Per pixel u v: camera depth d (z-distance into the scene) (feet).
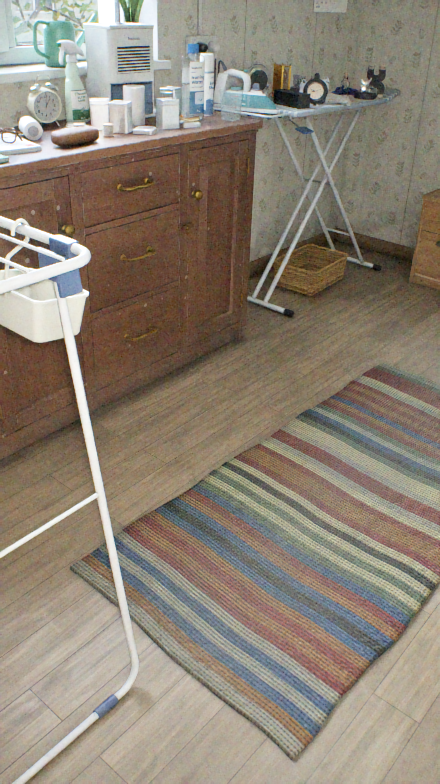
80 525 5.804
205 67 7.322
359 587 5.266
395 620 4.982
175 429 7.115
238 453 6.785
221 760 4.044
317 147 9.175
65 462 6.562
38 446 6.773
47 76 6.486
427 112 10.710
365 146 11.650
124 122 6.454
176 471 6.500
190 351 8.083
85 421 3.607
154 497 6.159
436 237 10.369
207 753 4.081
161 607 5.025
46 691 4.409
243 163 7.566
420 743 4.169
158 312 7.374
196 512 5.957
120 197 6.341
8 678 4.480
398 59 10.674
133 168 6.332
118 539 5.632
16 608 4.999
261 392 7.824
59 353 6.486
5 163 5.293
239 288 8.399
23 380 6.250
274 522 5.895
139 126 6.593
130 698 4.391
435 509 6.098
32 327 3.467
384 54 10.789
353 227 12.439
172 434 7.034
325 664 4.633
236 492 6.217
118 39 6.620
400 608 5.082
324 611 5.052
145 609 5.003
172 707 4.345
